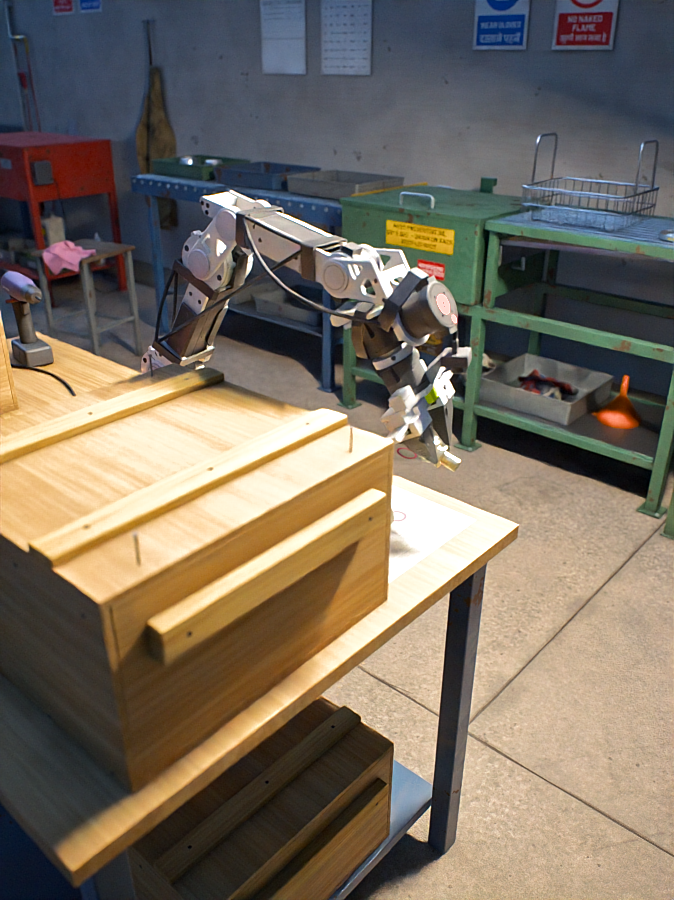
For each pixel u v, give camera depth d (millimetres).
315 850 1139
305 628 880
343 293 1007
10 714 828
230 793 1176
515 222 2613
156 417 963
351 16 3433
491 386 2930
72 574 669
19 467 845
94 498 785
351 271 991
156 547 707
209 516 755
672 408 2417
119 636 663
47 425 913
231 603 730
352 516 844
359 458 865
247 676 822
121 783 747
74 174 4570
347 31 3473
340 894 1271
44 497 787
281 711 838
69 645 710
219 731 809
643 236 2418
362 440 905
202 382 1042
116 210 4857
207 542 714
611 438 2686
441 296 976
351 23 3445
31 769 763
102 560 688
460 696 1287
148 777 748
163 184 3834
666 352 2371
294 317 3683
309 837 1146
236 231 1060
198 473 808
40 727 812
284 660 867
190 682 753
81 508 768
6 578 759
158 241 4054
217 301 1190
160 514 753
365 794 1228
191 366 1280
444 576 1054
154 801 731
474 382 2890
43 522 744
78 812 720
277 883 1092
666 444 2470
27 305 1737
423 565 1077
